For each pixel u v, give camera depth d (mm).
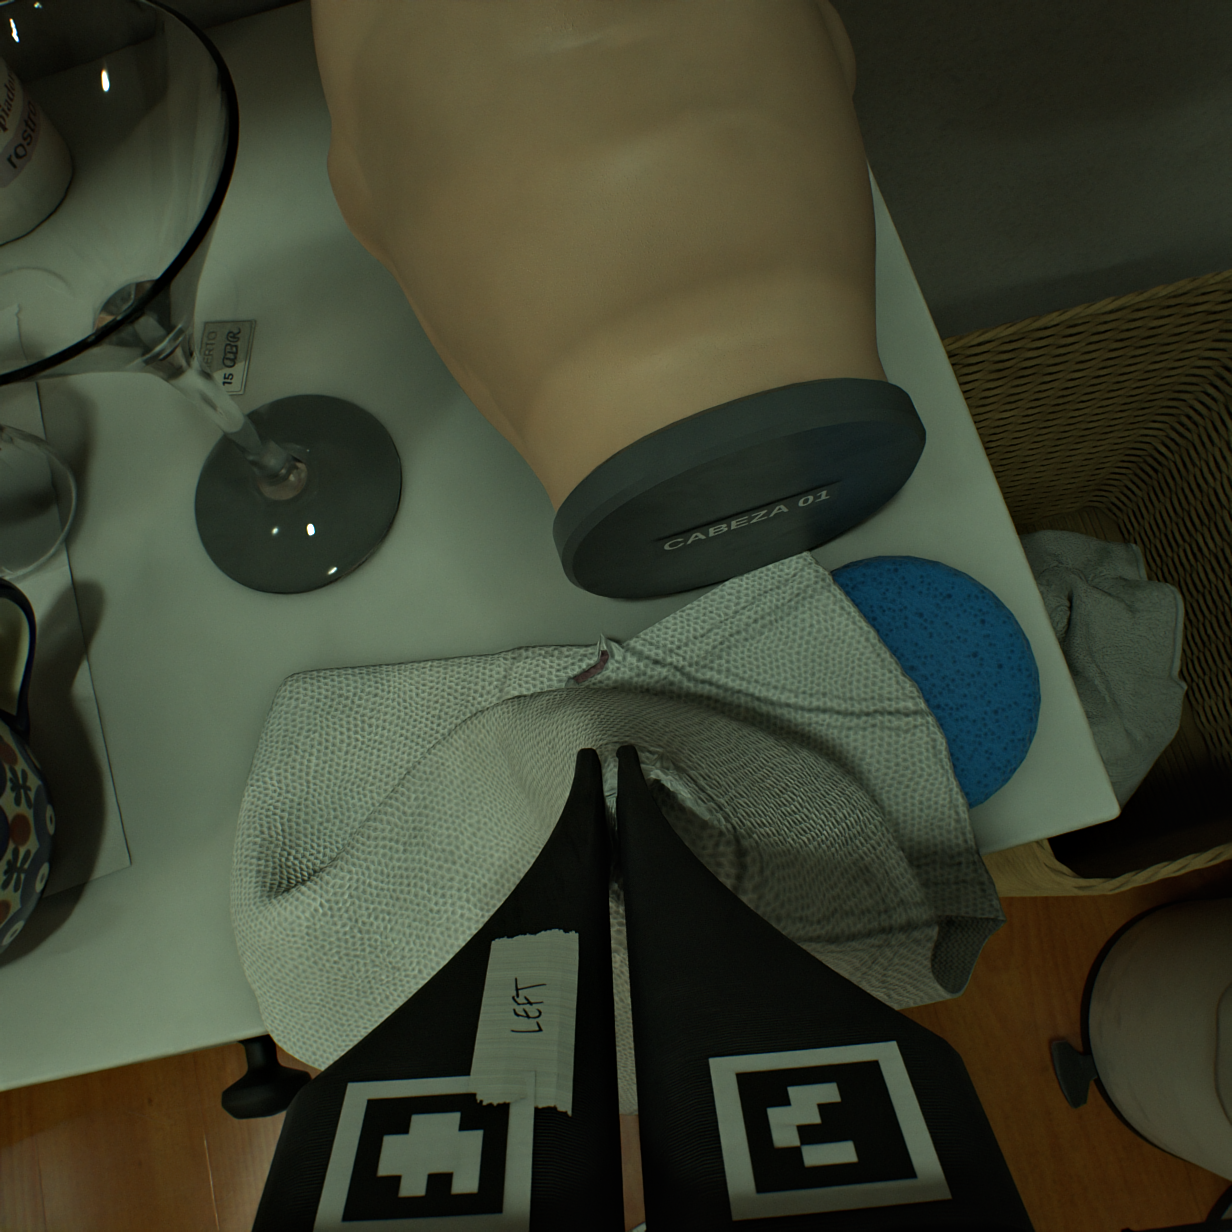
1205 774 1109
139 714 341
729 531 286
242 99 417
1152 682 961
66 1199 1082
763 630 318
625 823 150
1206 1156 831
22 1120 1110
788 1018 107
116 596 355
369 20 272
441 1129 96
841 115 260
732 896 130
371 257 387
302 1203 90
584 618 338
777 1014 108
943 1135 92
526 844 291
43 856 298
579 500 256
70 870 327
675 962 118
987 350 811
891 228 372
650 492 247
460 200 252
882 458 272
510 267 246
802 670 313
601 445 255
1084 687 966
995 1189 88
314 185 400
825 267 251
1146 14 569
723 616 322
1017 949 1079
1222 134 691
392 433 364
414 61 257
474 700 322
